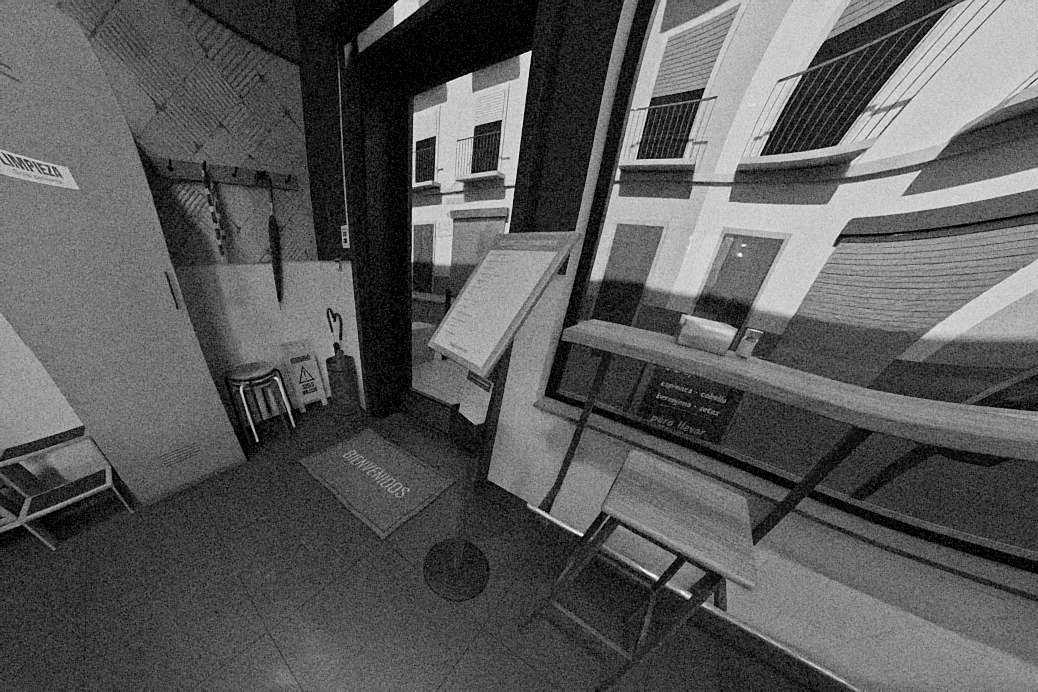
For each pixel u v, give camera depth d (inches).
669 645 37.11
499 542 53.05
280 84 52.13
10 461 38.63
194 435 55.99
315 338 89.04
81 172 29.56
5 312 29.29
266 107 52.58
